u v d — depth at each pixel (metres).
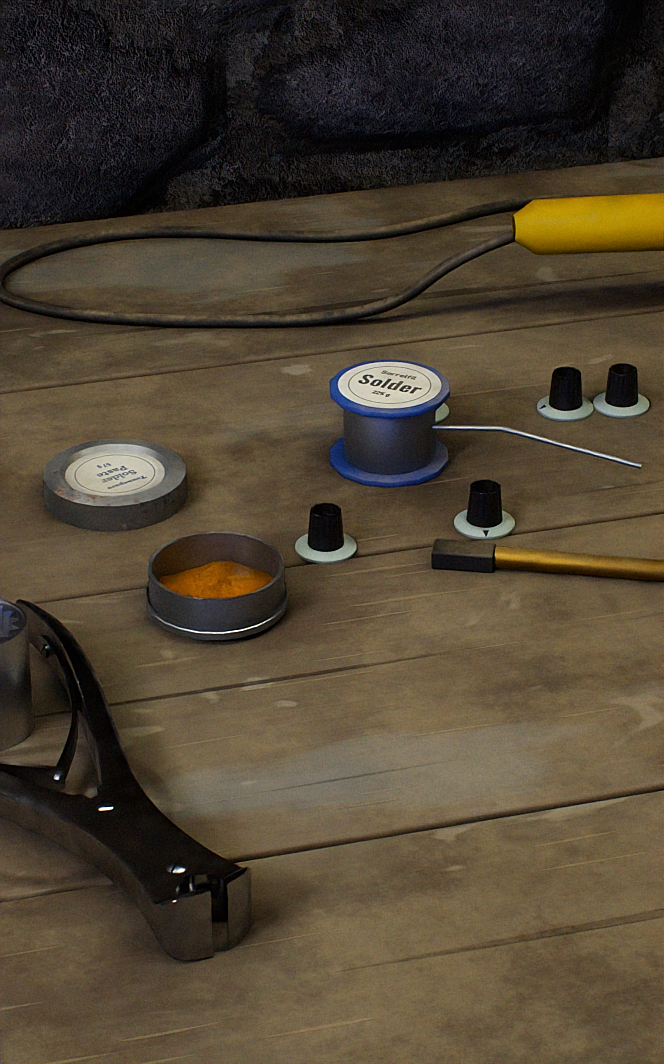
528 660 1.007
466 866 0.895
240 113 1.408
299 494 1.120
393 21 1.389
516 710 0.977
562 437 1.164
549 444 1.158
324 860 0.898
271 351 1.239
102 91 1.355
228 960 0.853
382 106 1.402
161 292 1.297
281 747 0.957
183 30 1.372
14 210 1.373
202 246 1.345
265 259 1.331
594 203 1.237
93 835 0.879
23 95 1.344
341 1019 0.827
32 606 1.008
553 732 0.965
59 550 1.080
